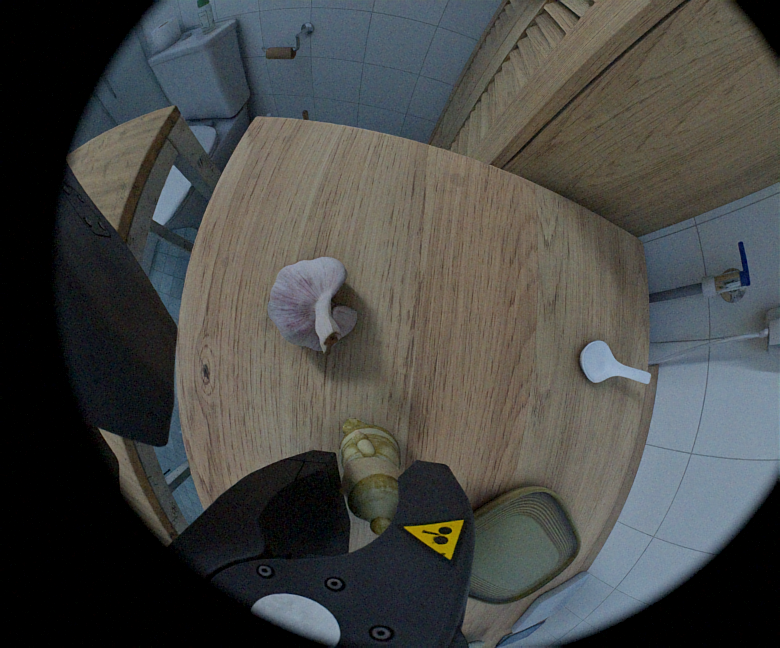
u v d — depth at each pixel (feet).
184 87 0.986
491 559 0.393
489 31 1.279
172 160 0.380
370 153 0.604
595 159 0.741
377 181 0.594
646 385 0.862
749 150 0.297
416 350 0.540
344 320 0.413
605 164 0.750
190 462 0.227
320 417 0.426
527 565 0.409
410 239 0.593
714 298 0.696
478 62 1.407
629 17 0.214
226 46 0.949
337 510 0.217
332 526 0.181
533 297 0.686
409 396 0.509
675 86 0.317
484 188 0.709
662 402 0.839
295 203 0.507
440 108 2.542
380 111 2.616
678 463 0.551
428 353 0.548
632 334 0.860
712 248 0.735
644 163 0.667
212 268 0.398
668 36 0.194
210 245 0.404
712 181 0.562
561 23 0.469
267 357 0.415
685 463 0.510
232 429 0.329
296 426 0.399
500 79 0.974
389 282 0.553
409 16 1.342
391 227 0.582
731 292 0.572
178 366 0.303
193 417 0.285
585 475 0.628
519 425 0.584
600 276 0.831
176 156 0.395
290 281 0.360
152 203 0.332
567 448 0.623
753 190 0.430
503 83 0.950
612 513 0.644
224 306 0.397
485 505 0.465
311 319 0.368
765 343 0.328
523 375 0.621
